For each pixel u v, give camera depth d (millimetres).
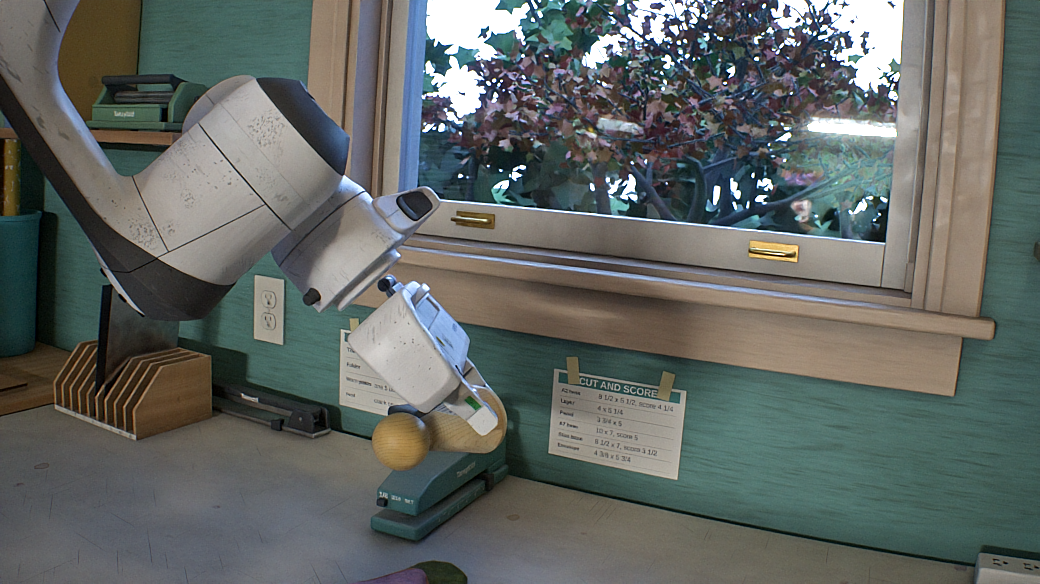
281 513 1082
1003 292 996
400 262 1318
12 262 1627
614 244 1292
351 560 973
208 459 1239
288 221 551
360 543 1020
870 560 1037
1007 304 995
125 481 1118
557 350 1263
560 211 1335
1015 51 965
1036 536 993
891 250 1122
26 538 907
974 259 994
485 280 1287
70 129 460
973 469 1025
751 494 1155
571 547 1054
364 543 1021
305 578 917
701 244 1235
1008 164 982
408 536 1032
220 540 984
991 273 1001
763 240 1197
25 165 1802
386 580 892
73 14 1442
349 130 1389
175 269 512
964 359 1023
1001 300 998
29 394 1432
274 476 1203
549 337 1267
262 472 1213
